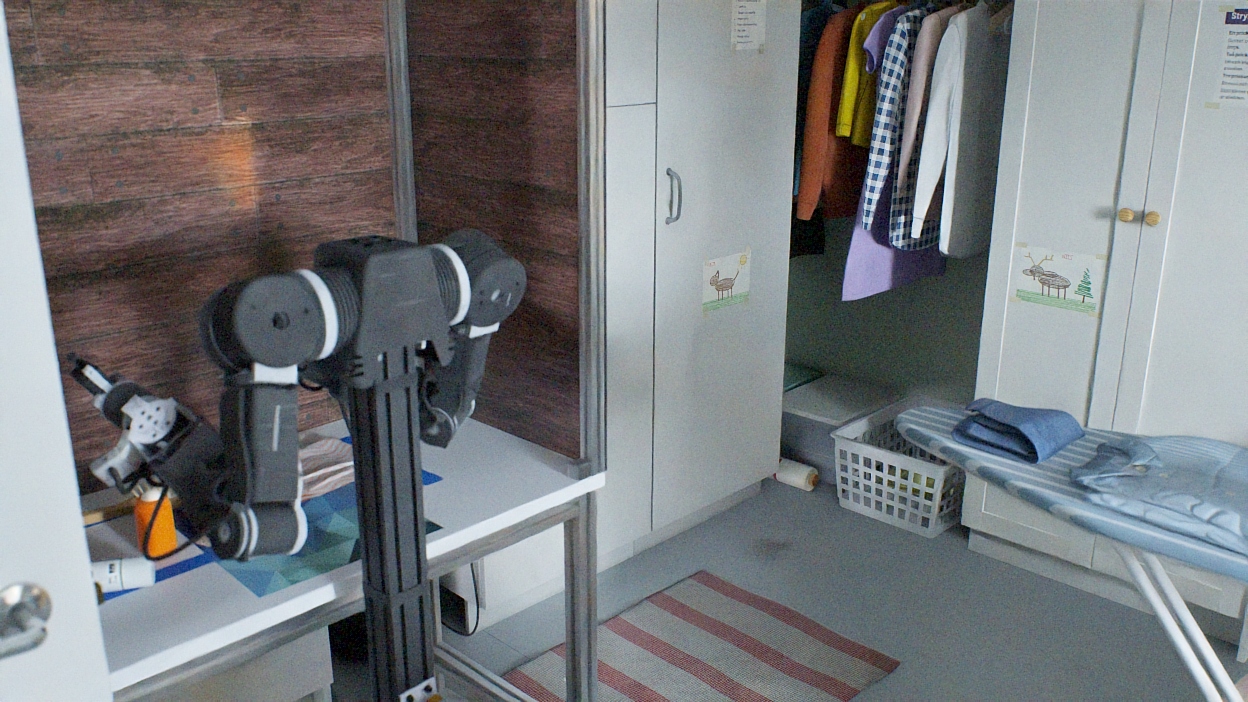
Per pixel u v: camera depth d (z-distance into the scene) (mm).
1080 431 1616
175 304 1756
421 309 1255
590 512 1820
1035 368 2816
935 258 3462
